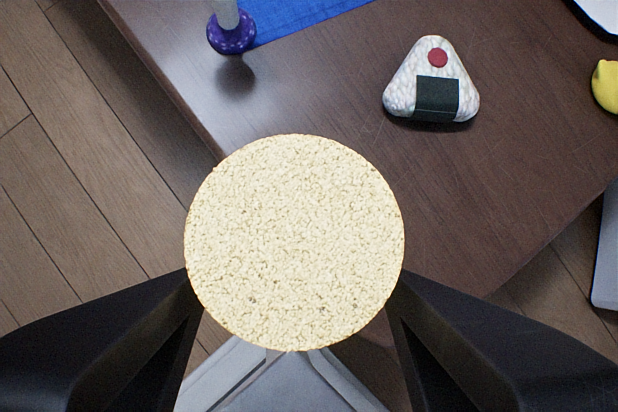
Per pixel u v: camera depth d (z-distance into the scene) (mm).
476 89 455
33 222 1137
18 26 1171
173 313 114
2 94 1155
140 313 99
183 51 438
